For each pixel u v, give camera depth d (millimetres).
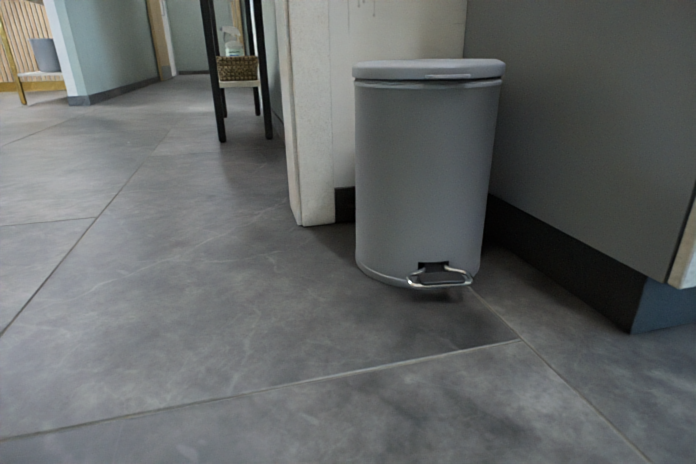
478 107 508
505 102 659
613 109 471
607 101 478
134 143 1649
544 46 564
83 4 3159
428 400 402
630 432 365
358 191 609
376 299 570
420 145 514
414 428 373
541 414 384
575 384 418
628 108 453
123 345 488
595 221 514
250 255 702
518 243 674
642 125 440
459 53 775
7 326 528
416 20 734
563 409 389
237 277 633
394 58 749
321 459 346
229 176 1169
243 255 703
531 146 611
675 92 403
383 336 495
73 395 416
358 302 563
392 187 548
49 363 461
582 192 528
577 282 559
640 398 400
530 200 627
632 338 483
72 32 2868
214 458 348
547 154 581
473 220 575
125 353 474
